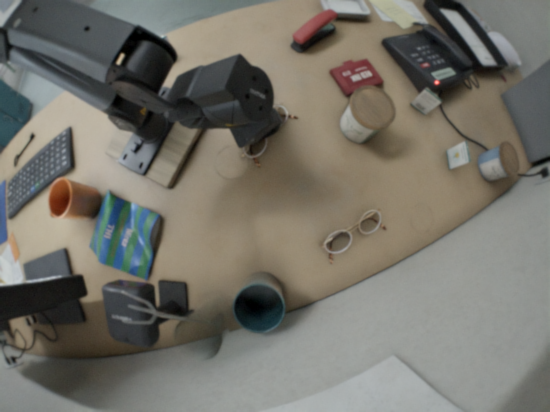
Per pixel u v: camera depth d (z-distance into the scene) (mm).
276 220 418
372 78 452
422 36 468
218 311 391
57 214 326
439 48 451
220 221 415
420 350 161
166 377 260
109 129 437
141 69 180
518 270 165
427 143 449
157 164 409
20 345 327
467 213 429
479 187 439
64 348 355
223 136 438
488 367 89
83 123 439
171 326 383
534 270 139
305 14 494
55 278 234
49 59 157
